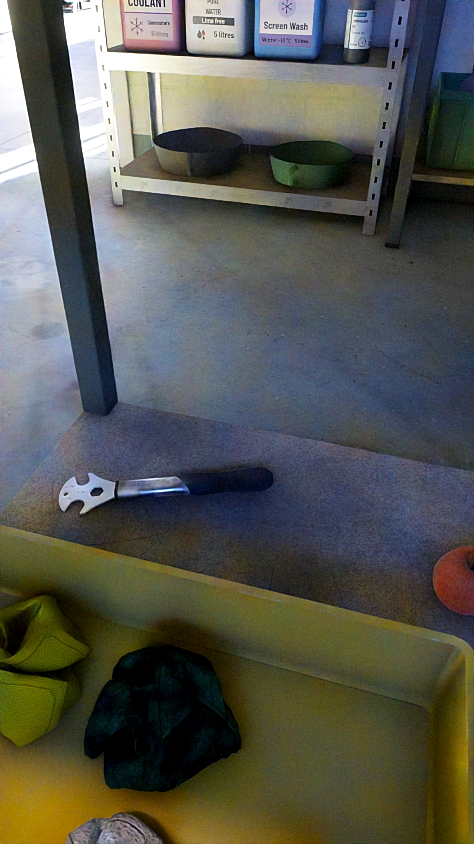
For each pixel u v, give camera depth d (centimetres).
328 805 46.8
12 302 155.9
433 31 148.8
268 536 67.9
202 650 56.8
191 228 195.2
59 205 66.6
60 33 58.1
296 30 167.7
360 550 66.5
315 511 70.9
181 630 57.5
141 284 164.2
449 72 181.4
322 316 151.1
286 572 64.1
